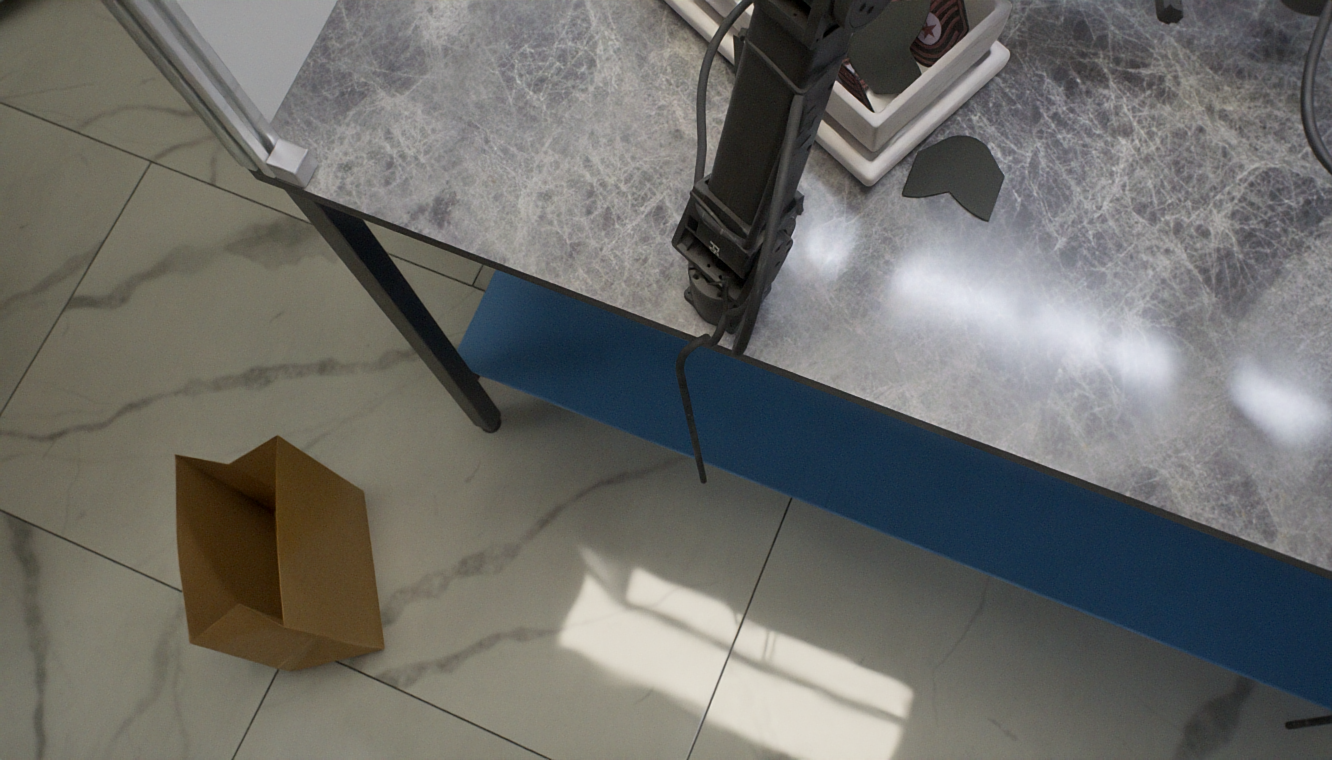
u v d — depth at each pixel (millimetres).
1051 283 1050
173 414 2016
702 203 940
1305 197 1055
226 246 2100
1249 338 1022
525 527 1911
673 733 1801
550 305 1773
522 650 1855
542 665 1846
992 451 1024
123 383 2039
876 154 1093
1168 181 1069
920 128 1067
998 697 1780
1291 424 998
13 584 1951
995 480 1644
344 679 1864
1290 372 1011
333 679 1865
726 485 1905
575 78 1148
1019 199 1076
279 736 1847
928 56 1094
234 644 1638
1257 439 997
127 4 900
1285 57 1095
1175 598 1581
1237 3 1115
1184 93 1093
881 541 1860
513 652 1855
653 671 1830
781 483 1666
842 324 1054
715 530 1885
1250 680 1761
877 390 1034
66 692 1893
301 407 2001
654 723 1807
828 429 1684
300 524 1663
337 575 1757
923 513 1639
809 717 1792
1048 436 1011
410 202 1123
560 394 1731
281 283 2071
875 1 746
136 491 1981
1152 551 1601
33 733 1879
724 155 898
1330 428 995
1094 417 1013
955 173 1086
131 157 2166
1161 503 988
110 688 1889
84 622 1923
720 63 1141
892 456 1665
